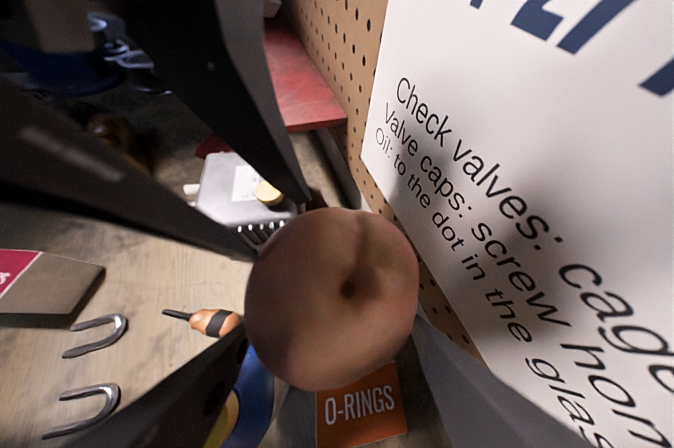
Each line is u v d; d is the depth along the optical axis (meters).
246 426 0.147
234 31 0.058
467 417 0.058
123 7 0.063
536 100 0.075
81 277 0.284
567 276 0.083
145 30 0.066
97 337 0.268
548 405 0.109
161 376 0.258
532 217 0.089
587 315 0.081
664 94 0.051
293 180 0.078
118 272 0.311
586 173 0.069
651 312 0.064
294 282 0.057
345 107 0.251
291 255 0.062
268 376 0.183
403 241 0.078
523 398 0.052
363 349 0.059
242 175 0.299
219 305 0.307
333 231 0.067
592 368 0.084
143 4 0.059
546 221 0.084
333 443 0.215
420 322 0.085
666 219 0.057
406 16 0.120
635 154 0.058
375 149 0.208
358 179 0.285
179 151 0.450
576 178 0.071
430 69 0.115
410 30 0.120
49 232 0.326
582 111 0.065
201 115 0.080
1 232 0.316
